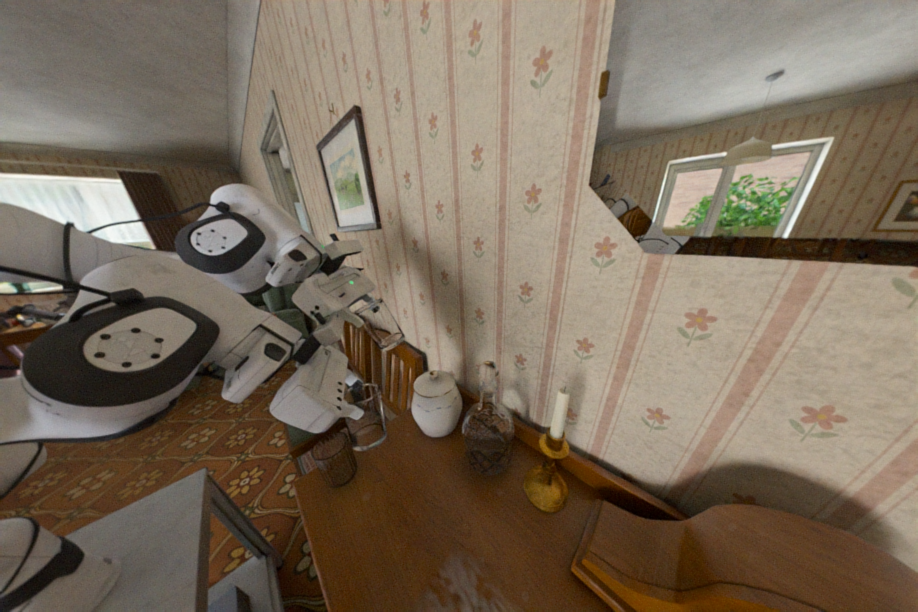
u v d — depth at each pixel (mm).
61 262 282
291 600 825
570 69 290
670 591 240
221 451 1432
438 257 608
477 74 377
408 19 435
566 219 354
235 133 2174
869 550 177
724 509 250
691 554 250
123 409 187
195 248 320
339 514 405
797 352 231
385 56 510
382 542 366
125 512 560
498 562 340
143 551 487
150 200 2732
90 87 1410
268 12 873
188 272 249
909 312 179
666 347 314
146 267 222
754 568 193
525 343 492
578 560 317
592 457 462
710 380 291
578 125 304
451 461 498
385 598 306
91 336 171
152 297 214
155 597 420
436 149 493
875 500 220
